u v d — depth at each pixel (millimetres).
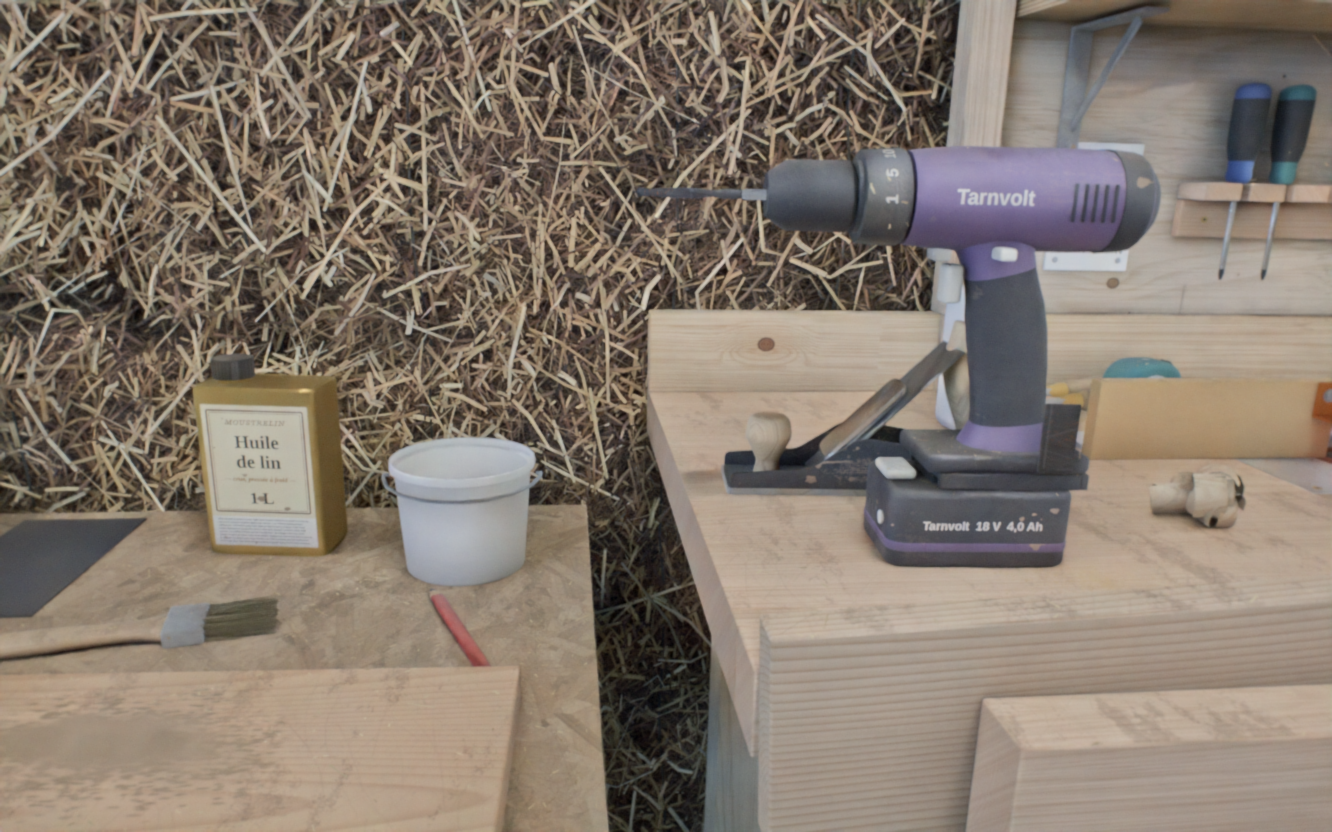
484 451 948
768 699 447
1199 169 1064
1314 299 1123
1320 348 1128
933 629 442
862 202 550
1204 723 436
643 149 1023
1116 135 1043
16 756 561
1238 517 704
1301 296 1120
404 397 1092
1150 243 1082
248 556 919
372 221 981
